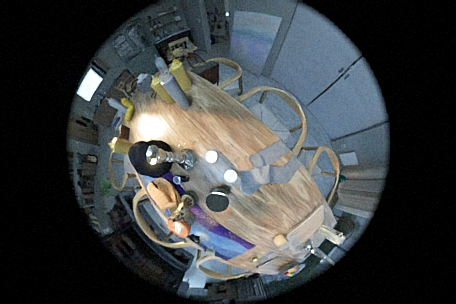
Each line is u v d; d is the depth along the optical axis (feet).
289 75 3.744
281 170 1.262
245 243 0.962
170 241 2.463
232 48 4.040
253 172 1.250
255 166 1.250
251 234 1.019
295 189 1.187
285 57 2.913
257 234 1.014
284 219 1.062
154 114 1.516
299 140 1.587
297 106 1.759
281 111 4.321
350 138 2.188
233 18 1.834
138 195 1.292
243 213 1.129
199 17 2.084
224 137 1.388
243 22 1.883
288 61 3.005
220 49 6.178
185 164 1.168
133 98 1.722
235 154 1.332
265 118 2.645
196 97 1.569
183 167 1.211
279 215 1.091
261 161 1.269
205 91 1.600
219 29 5.293
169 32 2.780
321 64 1.659
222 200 0.893
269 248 0.889
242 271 1.906
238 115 1.470
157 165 0.967
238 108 1.501
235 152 1.338
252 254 0.865
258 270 0.640
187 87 1.575
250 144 1.363
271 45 2.515
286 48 2.369
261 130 1.413
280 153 1.321
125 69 2.788
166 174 1.252
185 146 1.360
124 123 1.511
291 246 0.792
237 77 1.960
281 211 1.108
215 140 1.378
